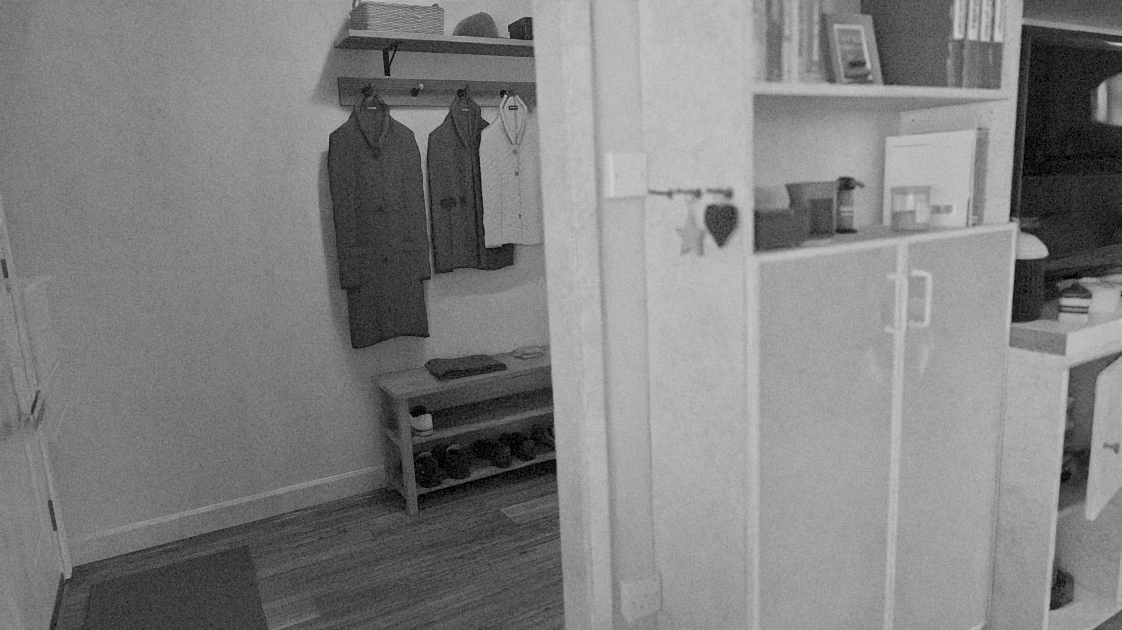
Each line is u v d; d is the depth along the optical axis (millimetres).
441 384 2652
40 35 2181
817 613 1416
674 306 1395
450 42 2608
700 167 1277
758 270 1205
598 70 1347
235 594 2171
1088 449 1831
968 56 1478
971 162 1566
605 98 1363
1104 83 1898
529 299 3155
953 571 1649
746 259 1212
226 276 2531
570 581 1559
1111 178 1986
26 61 2173
